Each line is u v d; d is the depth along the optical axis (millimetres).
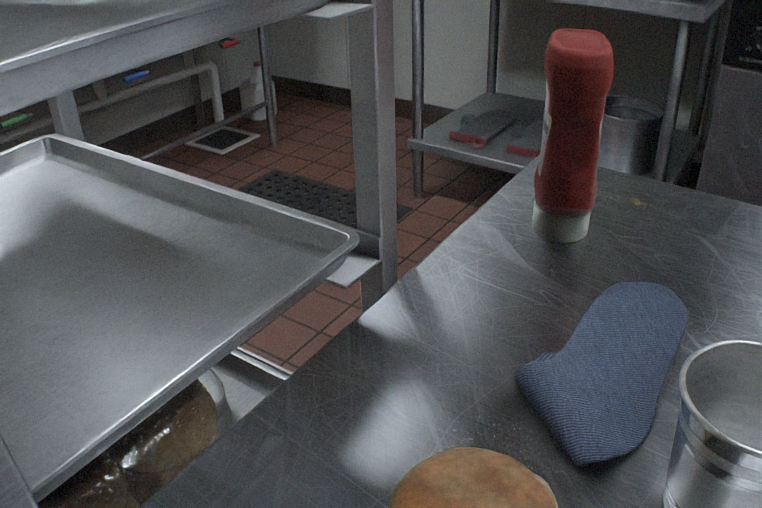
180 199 618
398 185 2682
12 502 220
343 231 522
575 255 534
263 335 1881
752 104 1660
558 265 522
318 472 352
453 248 547
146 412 378
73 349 438
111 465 491
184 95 3240
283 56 3596
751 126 1687
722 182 1802
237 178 2775
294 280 465
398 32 3123
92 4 468
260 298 487
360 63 460
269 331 1896
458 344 443
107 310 476
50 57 266
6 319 467
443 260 531
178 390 398
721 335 440
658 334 438
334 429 379
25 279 513
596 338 439
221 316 469
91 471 472
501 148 2358
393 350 439
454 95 3114
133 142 3055
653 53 2506
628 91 2635
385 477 349
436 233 2350
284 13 385
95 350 437
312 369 424
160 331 454
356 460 359
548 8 2663
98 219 597
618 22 2528
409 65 3175
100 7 455
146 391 370
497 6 2670
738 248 537
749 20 1570
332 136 3147
